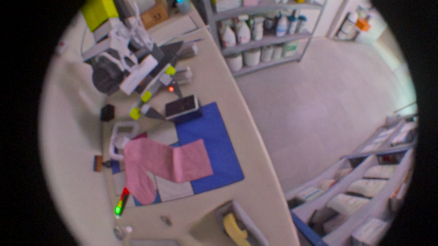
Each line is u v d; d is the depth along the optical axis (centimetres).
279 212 24.9
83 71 30.4
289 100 126.8
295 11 96.9
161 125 34.6
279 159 111.8
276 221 24.3
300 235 53.6
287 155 111.8
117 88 18.5
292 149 112.7
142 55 30.0
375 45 140.8
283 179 106.1
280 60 131.5
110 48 15.4
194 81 37.8
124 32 17.1
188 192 28.5
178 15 56.1
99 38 14.4
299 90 128.7
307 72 134.4
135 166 30.9
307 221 55.8
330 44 146.3
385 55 130.6
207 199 27.9
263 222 24.7
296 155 110.5
